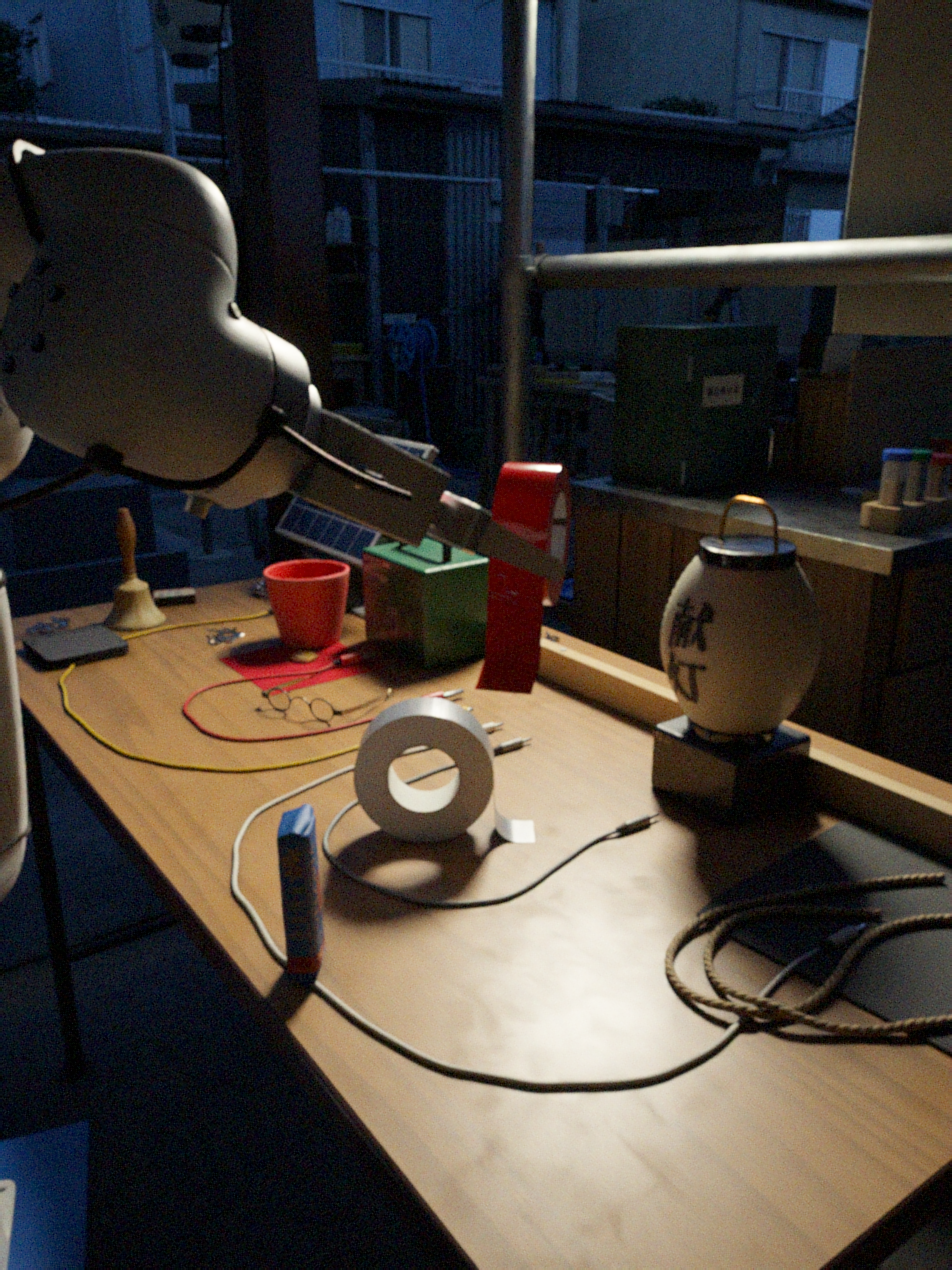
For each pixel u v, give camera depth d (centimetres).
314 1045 62.5
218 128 830.4
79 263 37.0
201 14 247.5
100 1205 138.4
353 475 40.3
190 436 39.6
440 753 101.7
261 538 402.7
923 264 111.5
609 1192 52.4
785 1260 48.9
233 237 42.1
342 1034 63.4
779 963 69.8
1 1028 171.3
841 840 84.9
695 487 162.1
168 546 329.3
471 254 726.3
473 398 758.9
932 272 111.2
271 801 91.5
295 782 95.8
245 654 129.7
